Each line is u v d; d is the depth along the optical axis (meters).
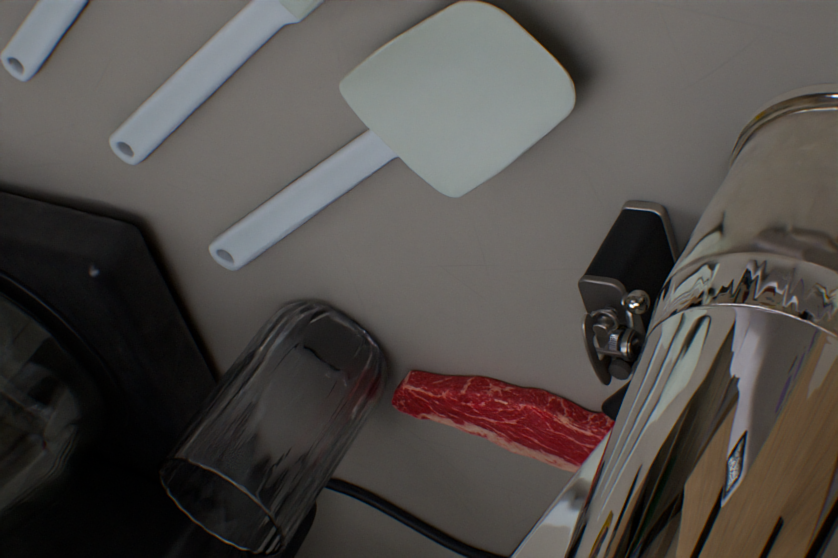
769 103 0.415
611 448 0.353
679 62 0.425
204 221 0.630
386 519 0.758
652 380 0.356
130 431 0.738
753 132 0.418
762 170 0.388
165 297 0.672
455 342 0.599
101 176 0.648
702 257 0.374
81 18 0.565
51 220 0.660
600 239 0.503
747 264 0.360
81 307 0.659
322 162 0.542
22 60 0.597
